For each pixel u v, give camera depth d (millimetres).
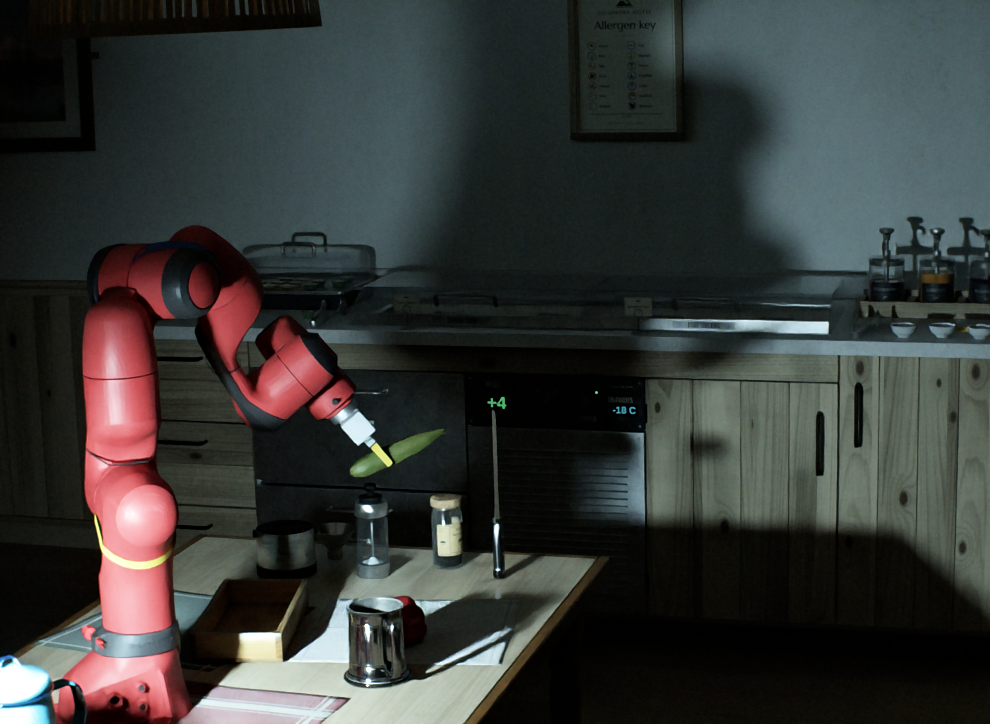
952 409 5059
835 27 5626
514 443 5413
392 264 6140
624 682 5197
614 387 5303
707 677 5212
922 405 5079
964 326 5230
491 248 6040
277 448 5616
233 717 2929
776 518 5245
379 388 5494
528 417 5387
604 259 5947
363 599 3108
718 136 5781
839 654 5348
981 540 5099
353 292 5859
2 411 6615
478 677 3083
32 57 6346
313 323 5505
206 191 6271
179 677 2943
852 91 5647
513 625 3334
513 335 5314
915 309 5375
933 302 5359
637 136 5833
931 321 5322
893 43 5588
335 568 3699
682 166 5828
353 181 6125
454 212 6052
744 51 5713
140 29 2606
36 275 6500
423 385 5456
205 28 2618
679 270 5889
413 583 3592
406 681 3067
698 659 5357
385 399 5495
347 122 6095
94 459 2894
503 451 5426
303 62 6099
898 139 5635
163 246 2884
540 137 5933
